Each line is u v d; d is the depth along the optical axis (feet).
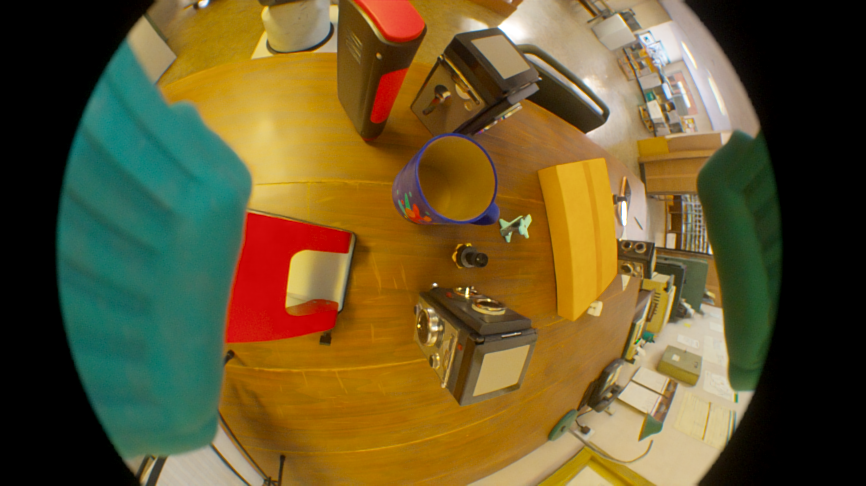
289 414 0.758
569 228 0.992
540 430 1.574
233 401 0.649
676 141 4.751
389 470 0.997
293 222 0.463
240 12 1.511
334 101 0.702
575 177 0.984
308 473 0.803
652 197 8.311
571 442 1.671
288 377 0.753
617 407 1.920
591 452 1.287
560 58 4.560
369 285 0.838
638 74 8.744
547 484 1.099
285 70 0.600
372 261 0.833
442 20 3.162
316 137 0.704
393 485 1.036
